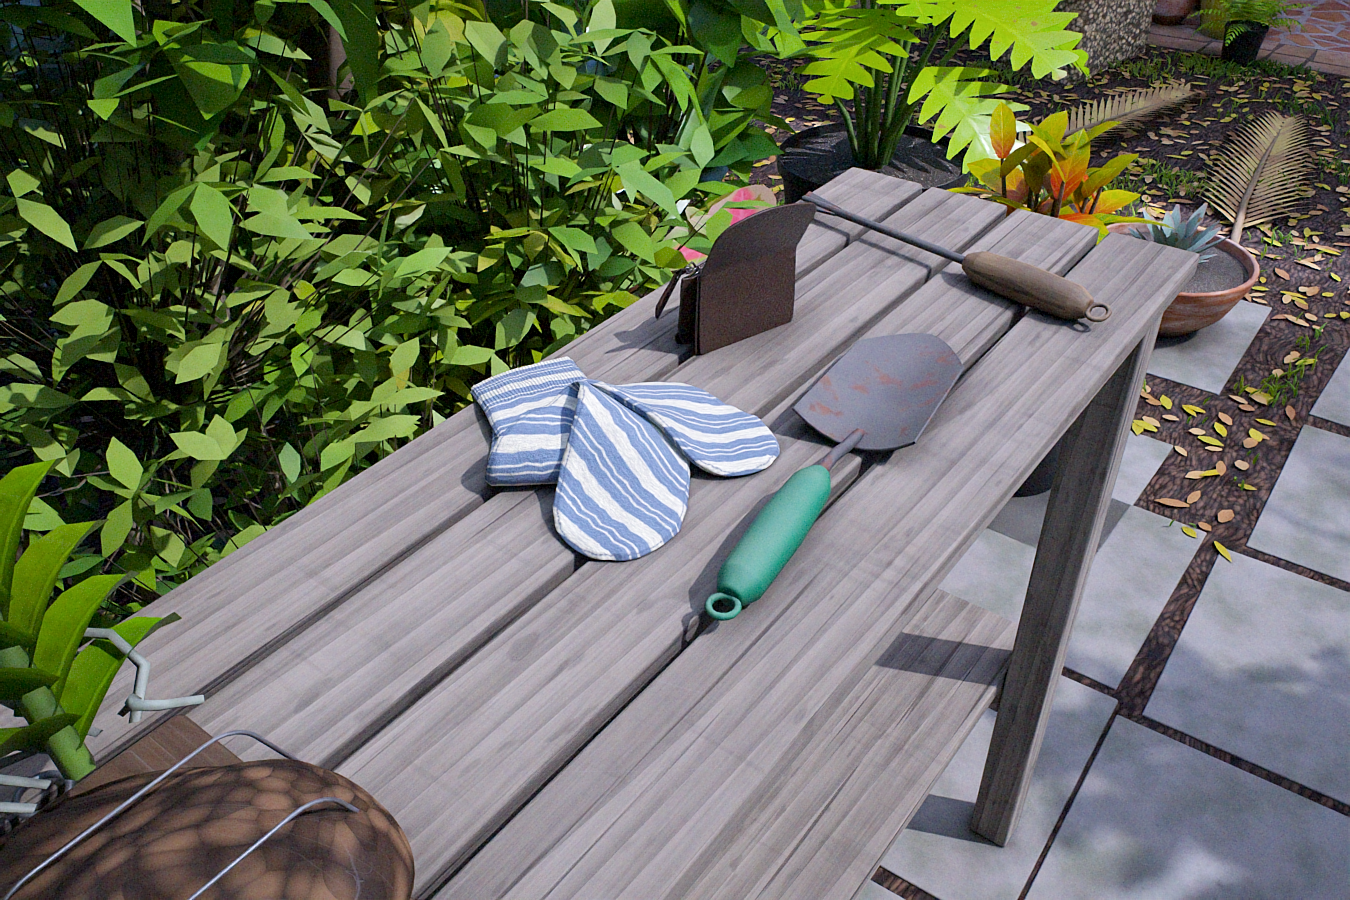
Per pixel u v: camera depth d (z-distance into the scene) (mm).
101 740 513
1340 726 1412
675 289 860
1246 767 1367
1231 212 2633
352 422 880
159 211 745
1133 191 2780
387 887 378
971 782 1352
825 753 1069
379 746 507
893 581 591
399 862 390
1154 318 835
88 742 512
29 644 376
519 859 459
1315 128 3101
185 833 378
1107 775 1357
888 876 1255
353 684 538
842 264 890
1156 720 1425
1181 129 3120
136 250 959
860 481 661
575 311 1141
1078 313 797
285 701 530
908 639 1189
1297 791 1338
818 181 2137
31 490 397
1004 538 1716
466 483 666
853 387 727
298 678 542
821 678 536
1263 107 3254
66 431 925
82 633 394
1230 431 1941
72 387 950
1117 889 1234
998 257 837
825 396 710
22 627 386
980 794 1256
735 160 1816
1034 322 811
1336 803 1323
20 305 1007
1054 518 1011
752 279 772
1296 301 2304
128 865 366
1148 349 902
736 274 761
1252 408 1988
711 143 1277
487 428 712
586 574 599
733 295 769
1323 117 3126
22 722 522
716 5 1582
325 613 589
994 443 690
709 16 1581
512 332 1102
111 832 389
